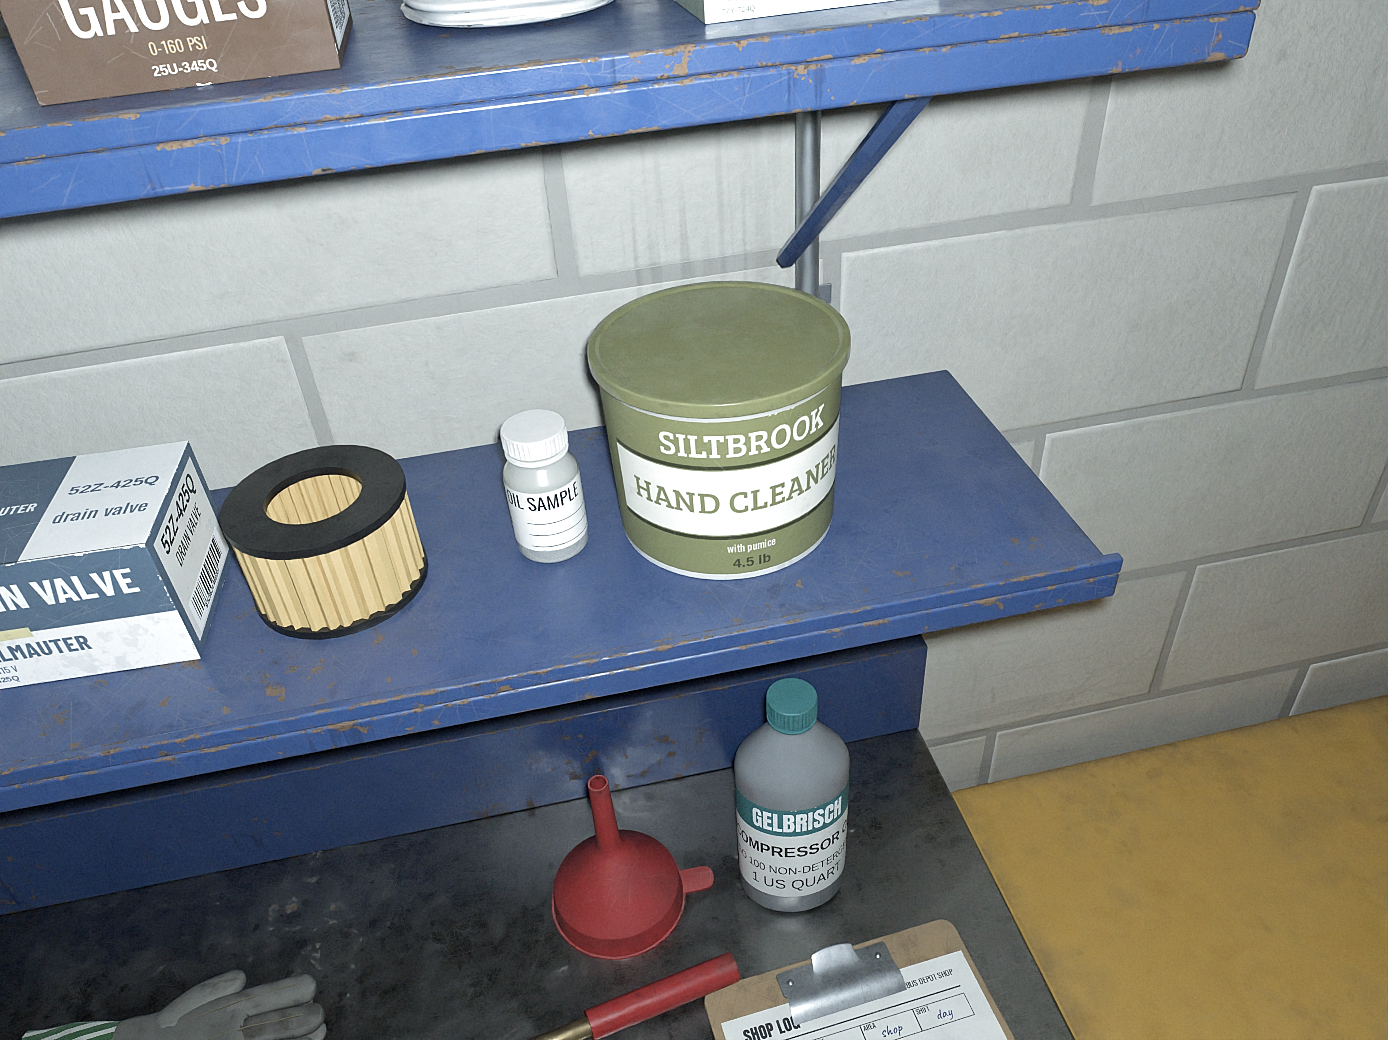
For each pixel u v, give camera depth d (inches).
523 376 31.50
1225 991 38.88
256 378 29.76
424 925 37.16
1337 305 36.23
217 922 37.75
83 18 16.91
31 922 38.19
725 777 41.56
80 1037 33.56
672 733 40.00
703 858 38.65
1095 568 24.84
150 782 22.72
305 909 37.96
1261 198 33.05
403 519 25.27
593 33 19.05
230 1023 33.68
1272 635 46.85
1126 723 48.57
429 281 29.11
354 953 36.45
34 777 21.96
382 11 22.01
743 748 33.36
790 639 24.16
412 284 29.06
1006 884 43.08
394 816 39.59
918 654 40.20
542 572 26.57
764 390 22.83
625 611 25.19
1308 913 41.12
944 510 27.55
